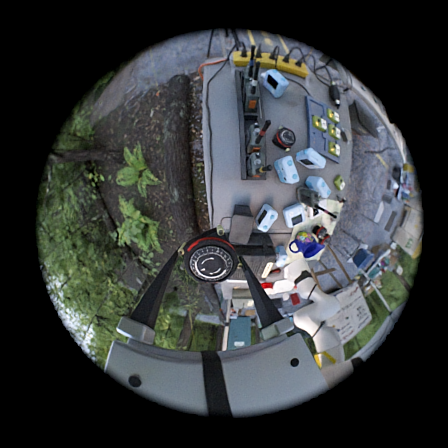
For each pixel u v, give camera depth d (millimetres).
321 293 274
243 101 142
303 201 284
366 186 628
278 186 331
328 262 1537
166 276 74
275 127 225
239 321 3477
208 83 135
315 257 490
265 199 361
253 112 177
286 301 2667
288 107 168
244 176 275
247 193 358
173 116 481
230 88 153
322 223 375
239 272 376
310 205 253
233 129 248
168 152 651
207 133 259
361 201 783
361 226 990
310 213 342
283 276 597
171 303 1973
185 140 669
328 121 137
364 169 521
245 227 292
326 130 162
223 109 208
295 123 199
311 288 325
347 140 141
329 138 176
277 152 271
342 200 276
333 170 249
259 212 377
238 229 297
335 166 238
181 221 983
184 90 359
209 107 203
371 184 557
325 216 355
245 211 309
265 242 376
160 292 58
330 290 2548
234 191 359
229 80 129
